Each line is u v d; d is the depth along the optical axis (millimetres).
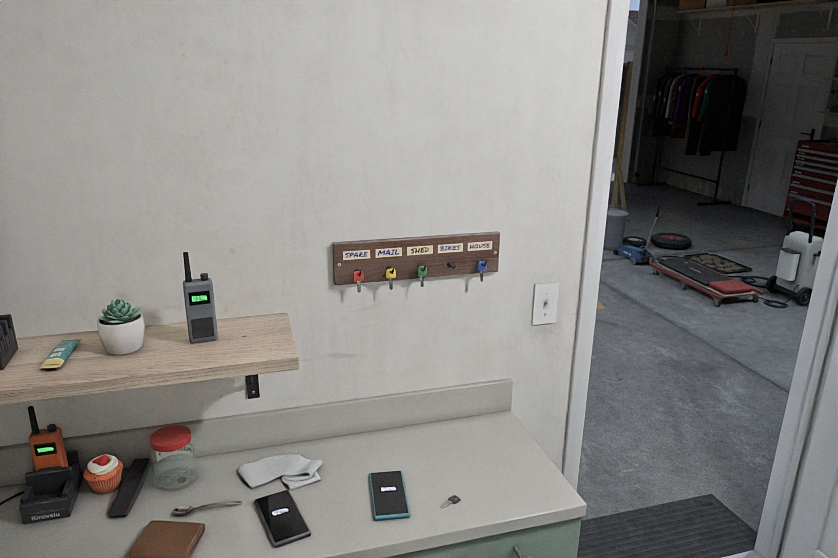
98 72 1207
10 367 1190
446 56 1384
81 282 1317
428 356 1609
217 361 1225
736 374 3880
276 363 1239
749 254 6298
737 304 4998
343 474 1442
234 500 1353
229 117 1298
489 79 1428
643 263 5972
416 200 1469
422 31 1353
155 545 1201
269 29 1268
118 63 1212
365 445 1550
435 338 1598
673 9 9170
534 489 1401
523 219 1563
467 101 1429
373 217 1452
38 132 1210
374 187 1431
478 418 1673
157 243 1336
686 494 2800
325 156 1378
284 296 1451
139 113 1249
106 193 1277
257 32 1263
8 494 1361
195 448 1485
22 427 1376
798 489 2244
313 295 1470
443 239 1502
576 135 1533
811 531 2155
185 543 1208
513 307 1635
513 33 1410
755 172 8163
